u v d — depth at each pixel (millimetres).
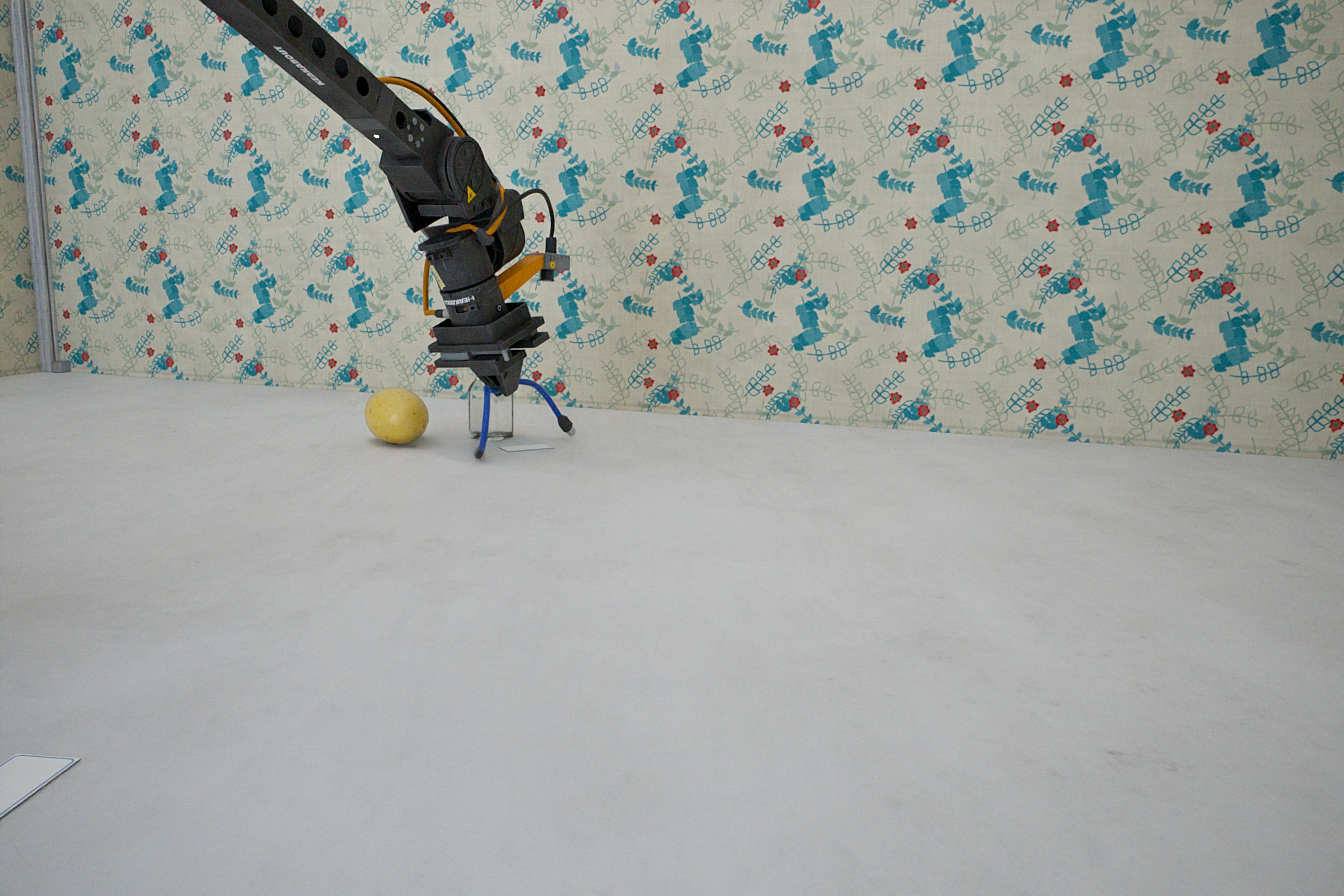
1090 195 1176
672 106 1293
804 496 914
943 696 504
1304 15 1089
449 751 436
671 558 719
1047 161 1183
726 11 1254
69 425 1169
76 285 1599
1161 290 1172
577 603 623
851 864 363
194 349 1558
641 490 921
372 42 1391
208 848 363
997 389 1241
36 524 764
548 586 653
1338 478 1051
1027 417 1237
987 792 414
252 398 1404
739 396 1332
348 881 346
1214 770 437
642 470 1006
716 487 941
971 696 504
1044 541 787
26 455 1004
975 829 387
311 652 538
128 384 1509
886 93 1219
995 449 1164
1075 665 547
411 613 599
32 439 1083
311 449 1068
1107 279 1186
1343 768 441
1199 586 686
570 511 841
